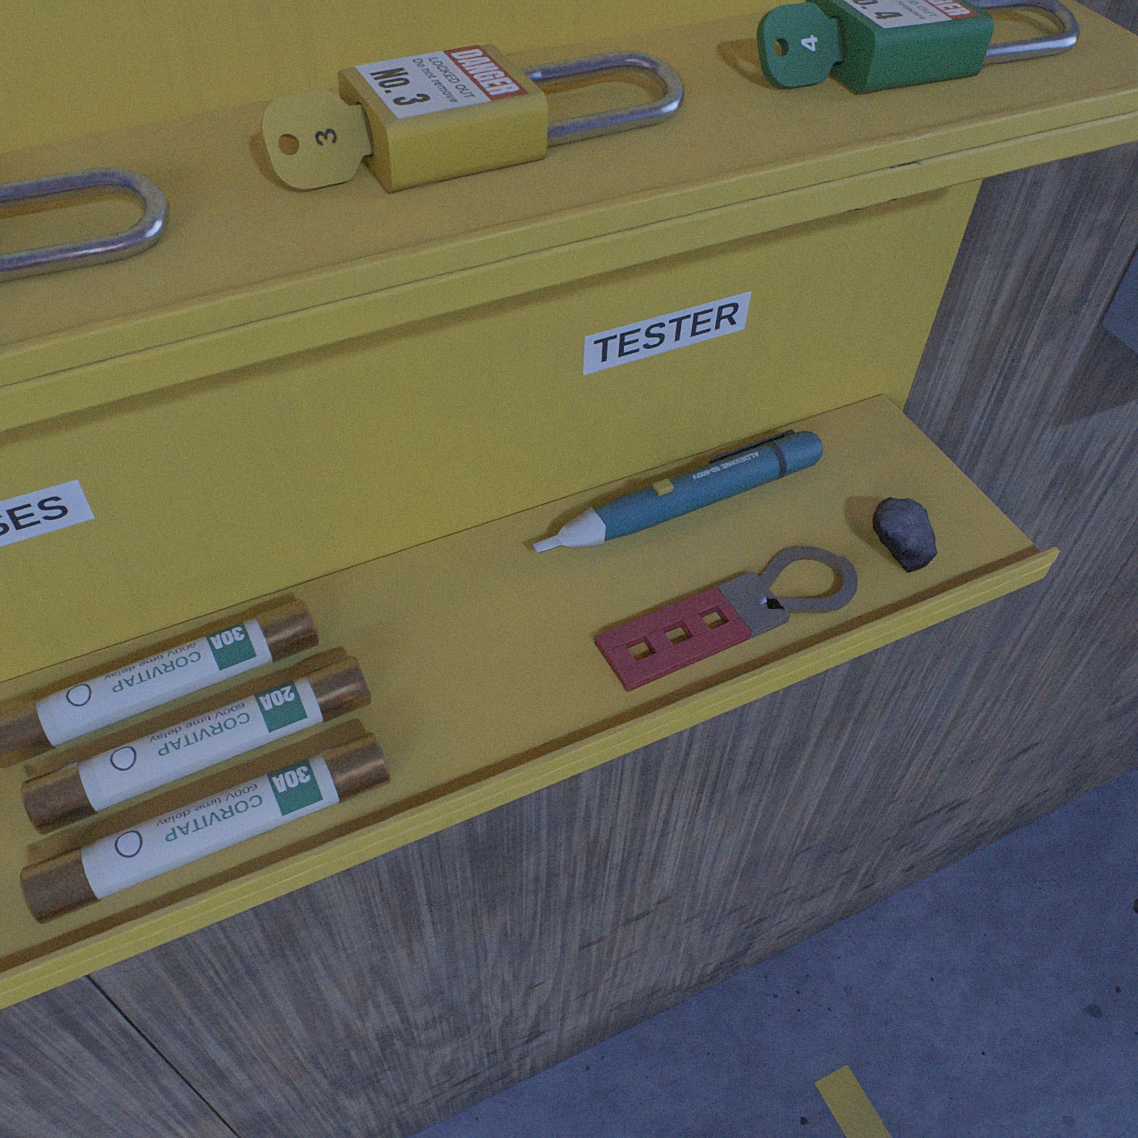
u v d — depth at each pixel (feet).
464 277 0.833
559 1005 3.727
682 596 1.513
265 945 2.384
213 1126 3.073
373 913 2.514
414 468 1.449
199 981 2.367
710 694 1.376
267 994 2.578
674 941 3.791
